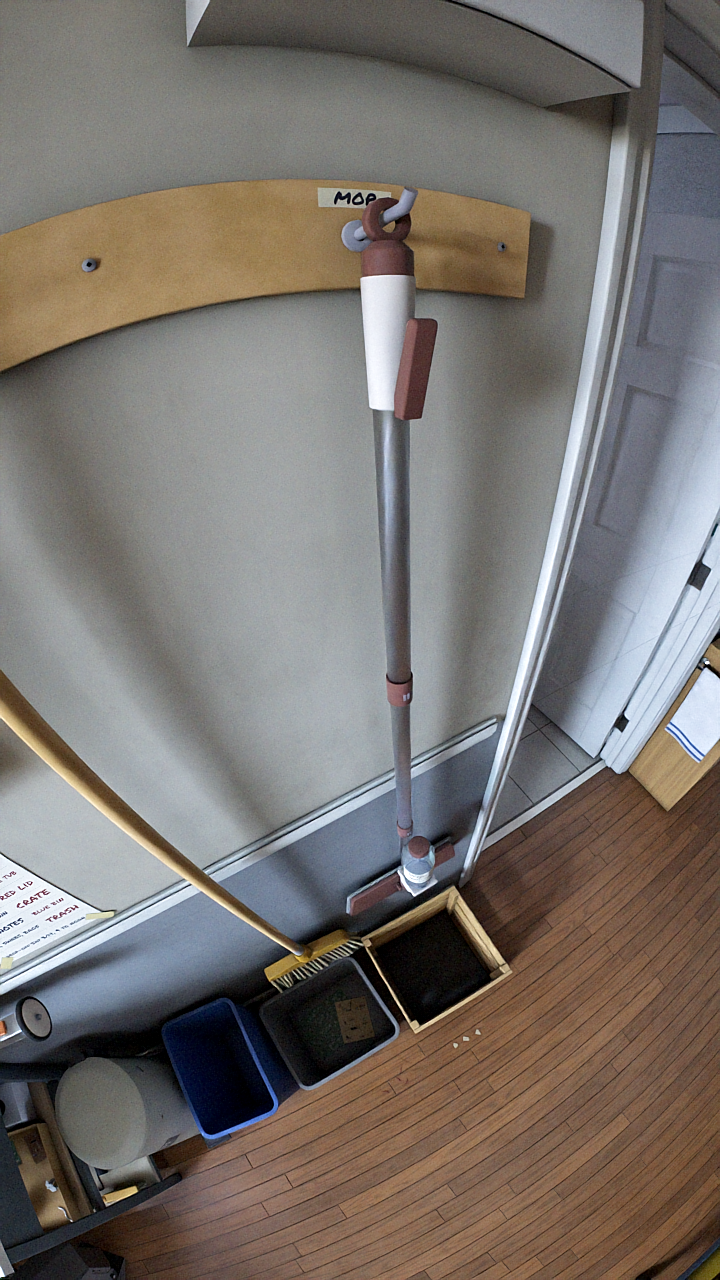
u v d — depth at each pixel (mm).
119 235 96
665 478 1002
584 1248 838
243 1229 883
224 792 506
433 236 167
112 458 201
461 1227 920
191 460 234
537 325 264
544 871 1663
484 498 397
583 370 316
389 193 133
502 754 872
